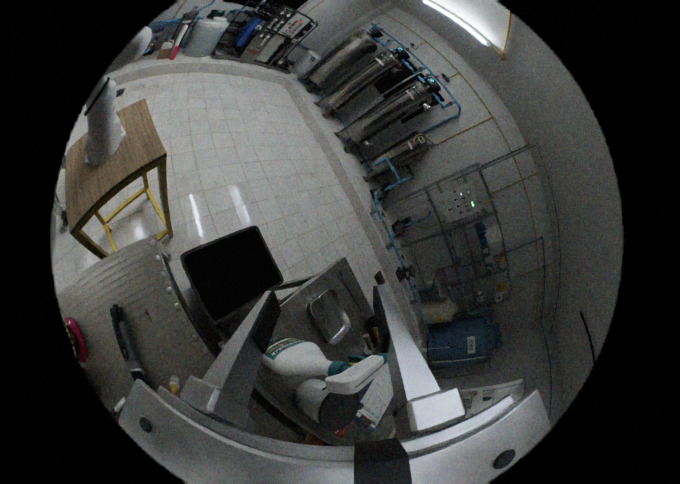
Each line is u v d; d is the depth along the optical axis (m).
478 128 1.745
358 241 2.230
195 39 0.574
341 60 1.893
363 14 1.432
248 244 0.692
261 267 0.690
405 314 2.466
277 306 0.093
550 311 1.431
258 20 0.823
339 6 1.156
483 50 0.697
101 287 0.120
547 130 0.639
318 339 0.452
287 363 0.251
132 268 0.211
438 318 2.352
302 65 2.180
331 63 1.951
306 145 2.111
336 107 2.319
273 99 1.932
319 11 1.229
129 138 0.203
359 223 2.378
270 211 1.456
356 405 0.313
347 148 2.475
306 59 2.074
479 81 1.336
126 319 0.160
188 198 0.955
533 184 1.454
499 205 1.958
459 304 2.829
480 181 2.044
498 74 0.858
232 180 1.259
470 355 1.899
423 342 2.462
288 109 2.098
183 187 0.935
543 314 1.604
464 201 1.881
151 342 0.192
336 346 0.485
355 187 2.314
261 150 1.562
